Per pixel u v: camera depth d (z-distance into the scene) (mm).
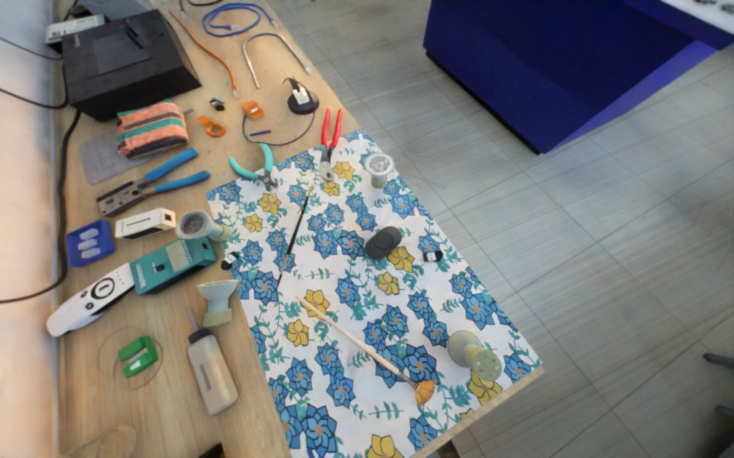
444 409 258
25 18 533
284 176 388
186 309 309
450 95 1550
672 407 862
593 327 975
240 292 314
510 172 1294
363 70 1676
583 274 1063
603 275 1058
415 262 324
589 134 1386
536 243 1127
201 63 518
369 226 348
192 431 257
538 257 1100
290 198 371
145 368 281
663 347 939
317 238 343
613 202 1203
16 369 258
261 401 266
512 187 1255
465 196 1241
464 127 1435
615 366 918
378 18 1938
